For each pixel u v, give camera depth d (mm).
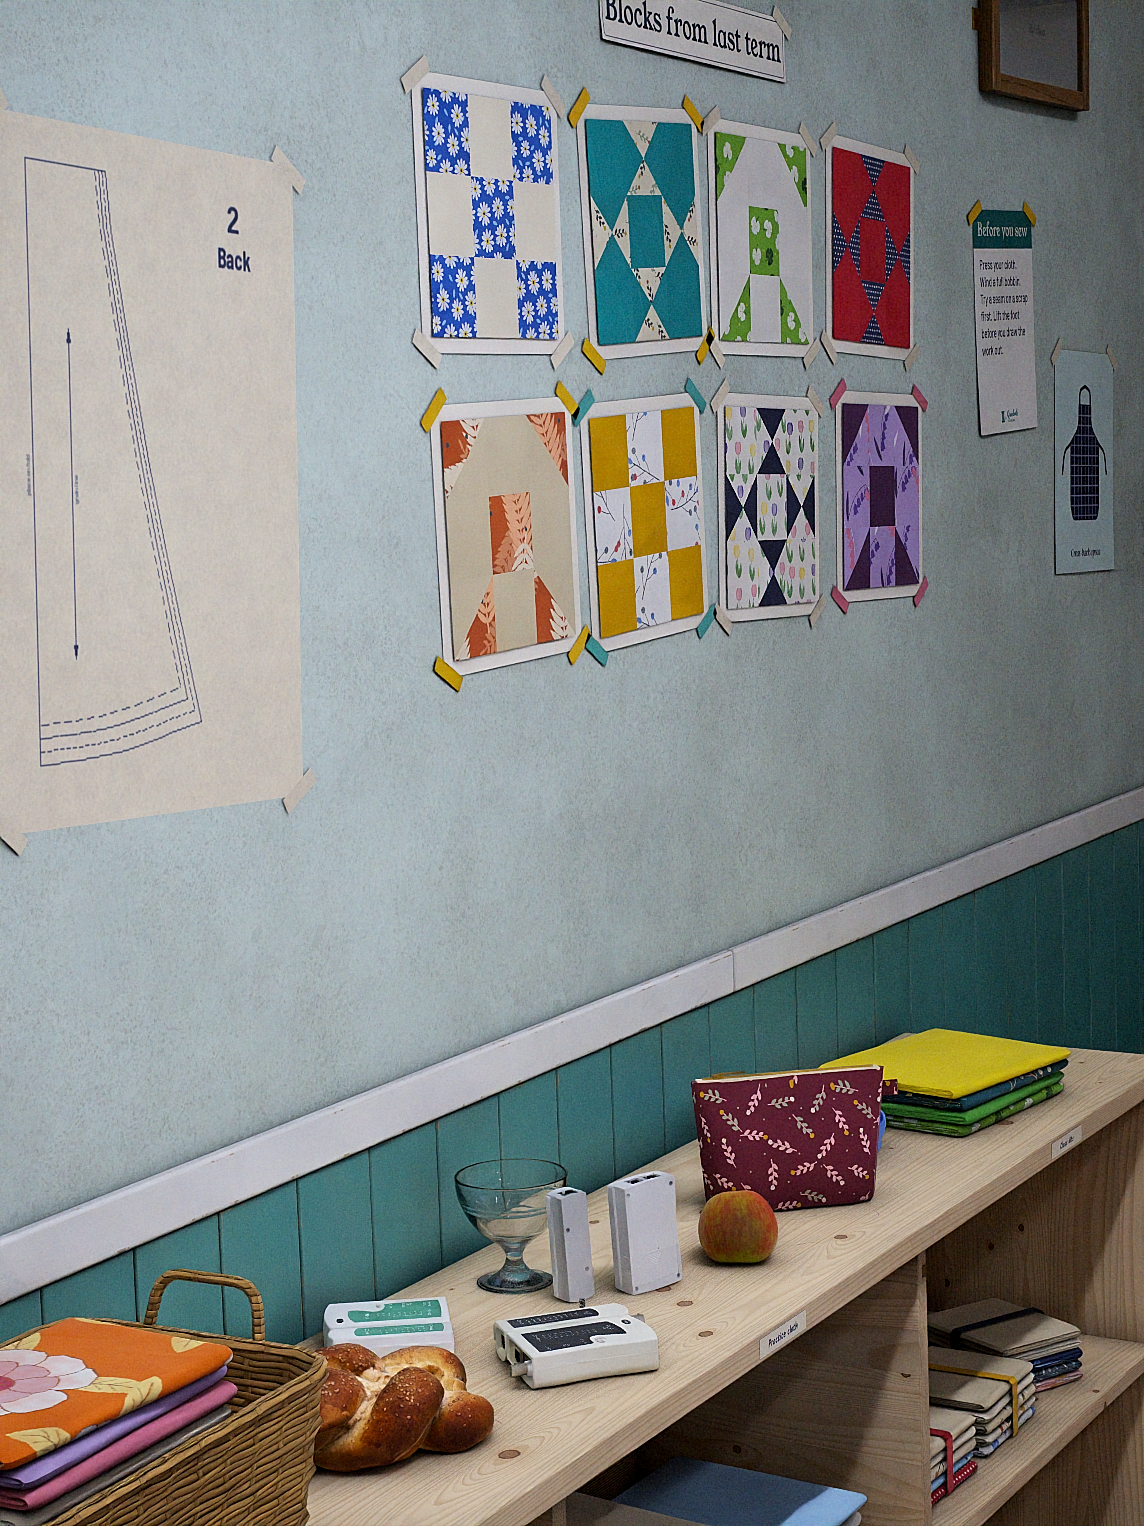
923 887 3506
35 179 2056
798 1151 2693
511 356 2642
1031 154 3780
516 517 2651
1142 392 4204
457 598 2566
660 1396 2201
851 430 3300
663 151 2880
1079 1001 4026
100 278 2122
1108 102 4033
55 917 2103
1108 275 4058
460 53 2549
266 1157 2321
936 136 3499
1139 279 4175
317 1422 1908
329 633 2399
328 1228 2411
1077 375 3957
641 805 2891
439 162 2518
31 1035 2084
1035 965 3872
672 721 2944
